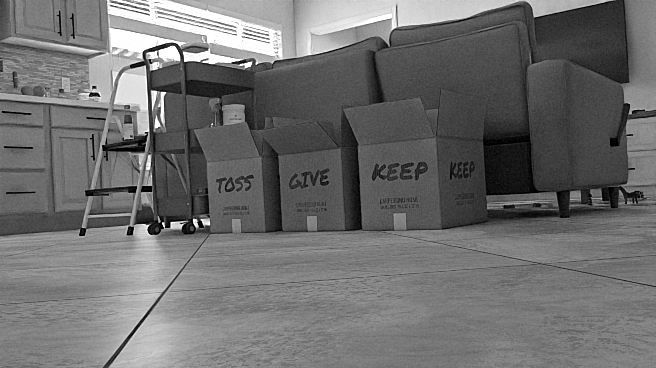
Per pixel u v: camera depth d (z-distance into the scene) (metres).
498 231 1.917
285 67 3.228
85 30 5.008
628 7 5.436
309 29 7.455
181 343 0.611
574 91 2.447
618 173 2.931
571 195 5.388
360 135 2.303
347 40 8.473
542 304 0.706
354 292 0.871
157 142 3.015
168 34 6.064
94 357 0.574
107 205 4.729
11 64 4.852
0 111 4.138
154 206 3.008
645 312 0.633
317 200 2.483
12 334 0.706
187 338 0.633
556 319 0.624
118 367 0.533
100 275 1.288
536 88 2.470
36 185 4.303
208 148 2.756
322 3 7.353
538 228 1.950
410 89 2.862
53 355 0.591
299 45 7.567
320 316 0.710
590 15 5.528
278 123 2.643
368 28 8.530
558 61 2.433
